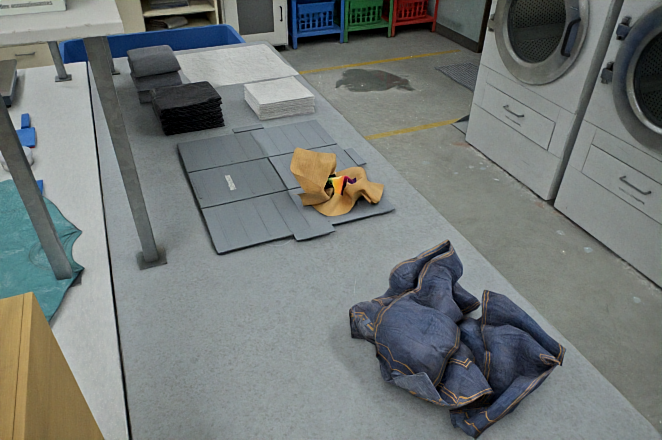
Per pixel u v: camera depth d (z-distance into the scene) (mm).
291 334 983
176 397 869
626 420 845
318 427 828
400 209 1320
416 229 1253
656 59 2451
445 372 871
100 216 1279
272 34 4823
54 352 605
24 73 2038
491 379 858
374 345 964
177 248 1184
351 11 5100
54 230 1018
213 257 1160
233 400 866
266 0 4623
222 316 1017
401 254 1177
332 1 4961
